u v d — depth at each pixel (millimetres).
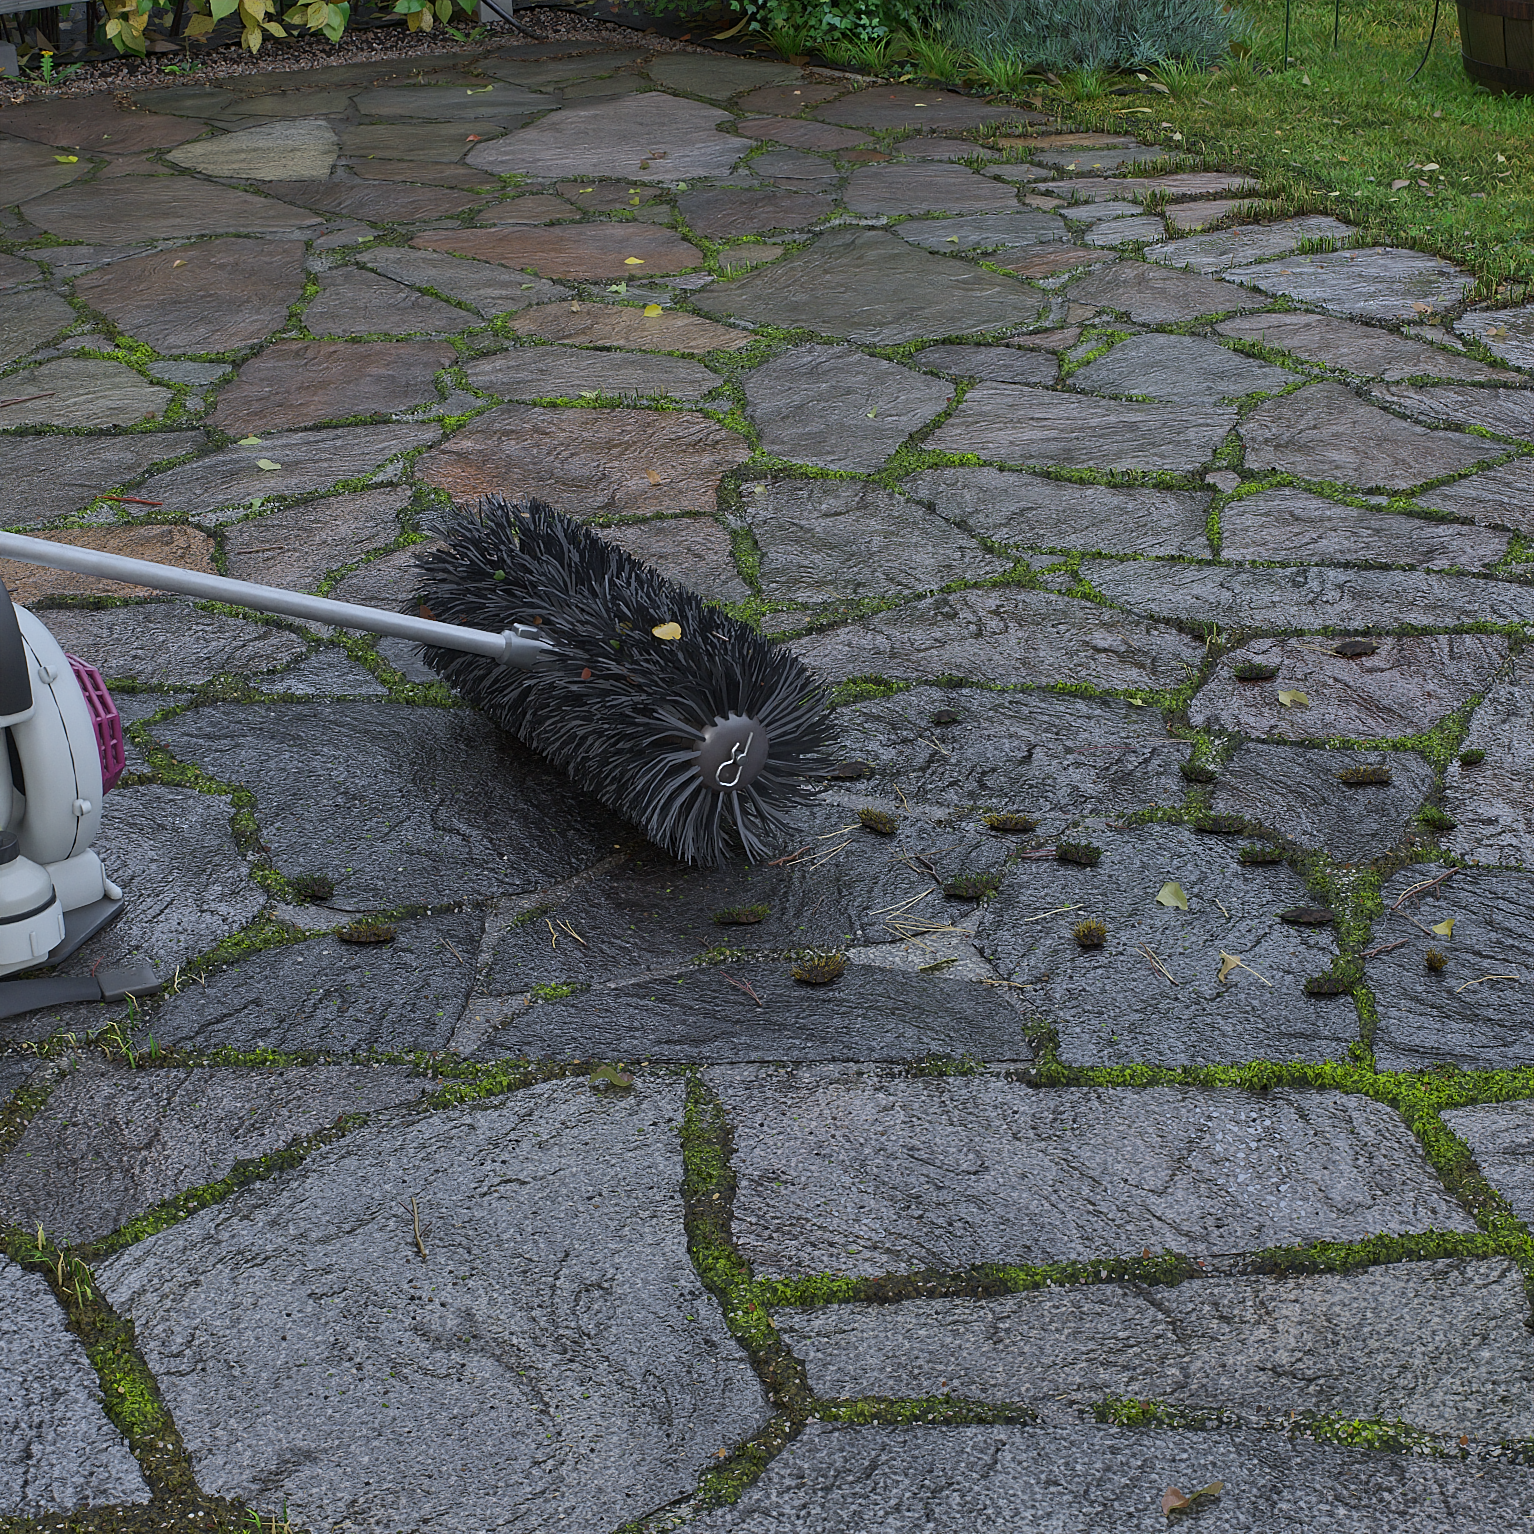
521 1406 2208
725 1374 2238
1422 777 3235
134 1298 2357
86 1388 2243
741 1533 2060
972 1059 2674
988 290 5284
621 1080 2644
